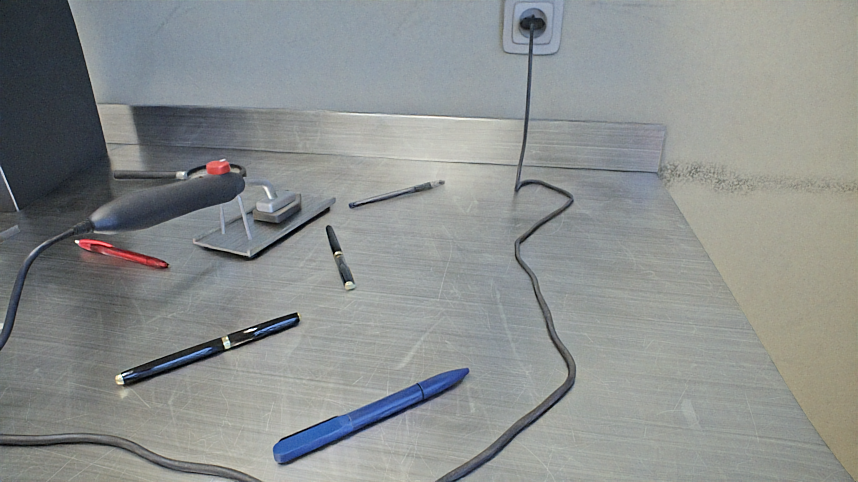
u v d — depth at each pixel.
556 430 0.320
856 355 0.852
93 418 0.325
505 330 0.413
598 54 0.731
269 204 0.575
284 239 0.562
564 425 0.324
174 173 0.729
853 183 0.739
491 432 0.318
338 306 0.444
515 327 0.416
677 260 0.520
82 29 0.857
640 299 0.455
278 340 0.401
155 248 0.543
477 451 0.305
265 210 0.579
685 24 0.694
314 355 0.385
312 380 0.360
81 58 0.787
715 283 0.479
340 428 0.309
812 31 0.669
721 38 0.692
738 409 0.334
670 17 0.694
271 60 0.822
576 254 0.531
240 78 0.844
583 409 0.336
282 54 0.814
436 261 0.517
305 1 0.773
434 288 0.470
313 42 0.797
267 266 0.508
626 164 0.766
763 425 0.321
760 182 0.763
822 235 0.778
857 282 0.799
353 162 0.813
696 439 0.312
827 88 0.694
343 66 0.805
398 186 0.715
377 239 0.563
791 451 0.302
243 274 0.494
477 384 0.357
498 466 0.296
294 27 0.793
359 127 0.818
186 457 0.299
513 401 0.342
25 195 0.647
